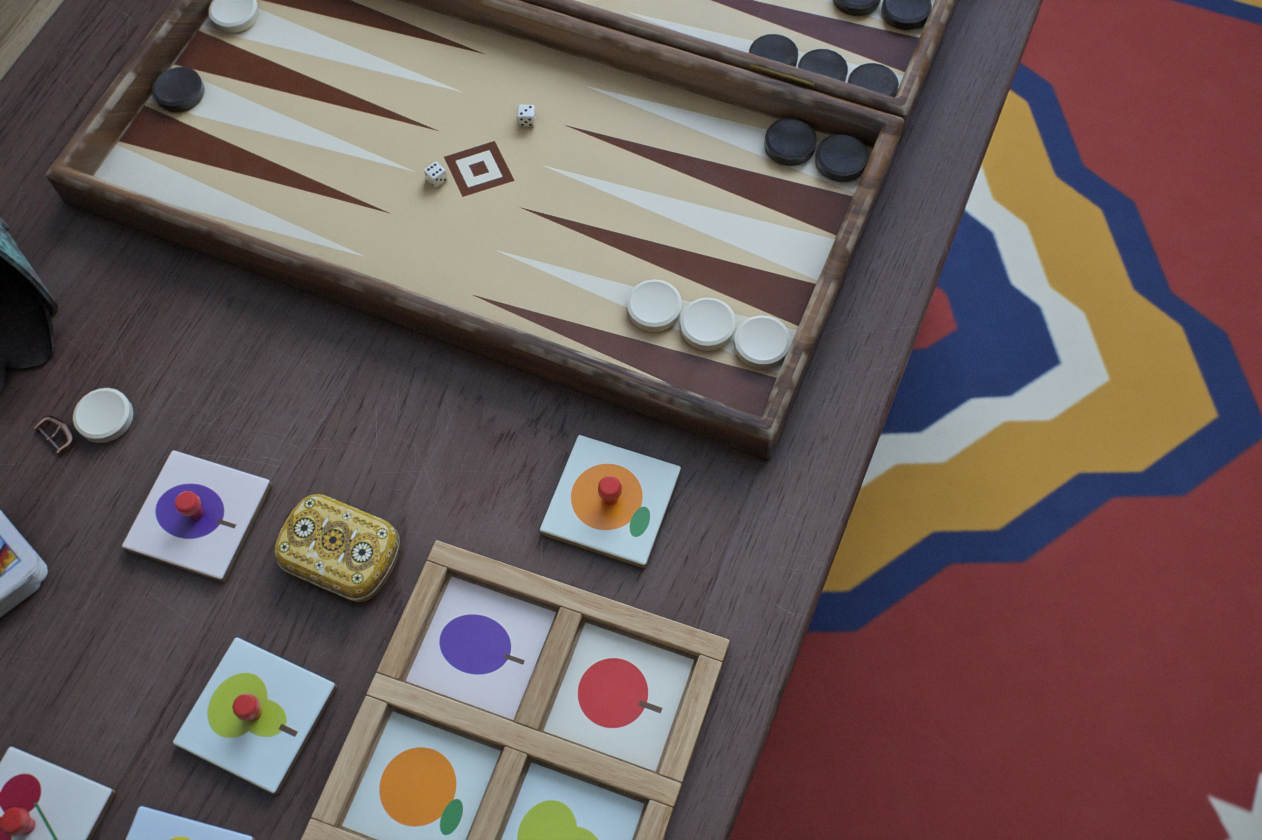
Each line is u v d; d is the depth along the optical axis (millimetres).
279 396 732
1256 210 1280
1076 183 1300
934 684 1086
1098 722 1068
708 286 748
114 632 675
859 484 700
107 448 721
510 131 800
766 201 772
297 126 807
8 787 635
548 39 823
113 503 707
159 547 687
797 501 696
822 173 778
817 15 833
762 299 743
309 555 669
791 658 659
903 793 1048
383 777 634
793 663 660
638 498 691
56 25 857
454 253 763
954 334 1229
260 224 776
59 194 785
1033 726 1068
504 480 706
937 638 1103
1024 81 1357
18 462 719
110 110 790
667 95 809
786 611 669
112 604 682
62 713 657
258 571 687
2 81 837
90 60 843
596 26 804
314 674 656
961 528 1145
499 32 835
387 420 724
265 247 740
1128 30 1382
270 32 840
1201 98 1341
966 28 833
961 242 1273
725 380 721
